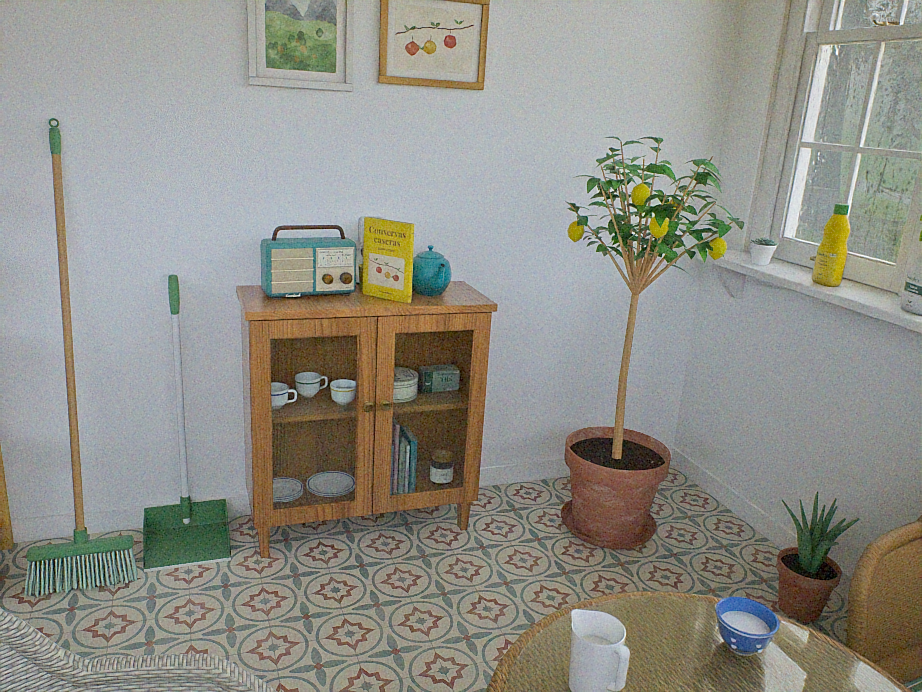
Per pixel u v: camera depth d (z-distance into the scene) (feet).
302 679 6.198
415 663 6.455
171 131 7.122
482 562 7.933
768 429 8.694
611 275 9.245
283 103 7.381
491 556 8.048
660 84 8.690
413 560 7.890
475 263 8.585
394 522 8.571
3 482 7.436
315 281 7.378
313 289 7.393
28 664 3.216
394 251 7.373
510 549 8.197
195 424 8.052
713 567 8.110
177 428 8.000
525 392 9.336
